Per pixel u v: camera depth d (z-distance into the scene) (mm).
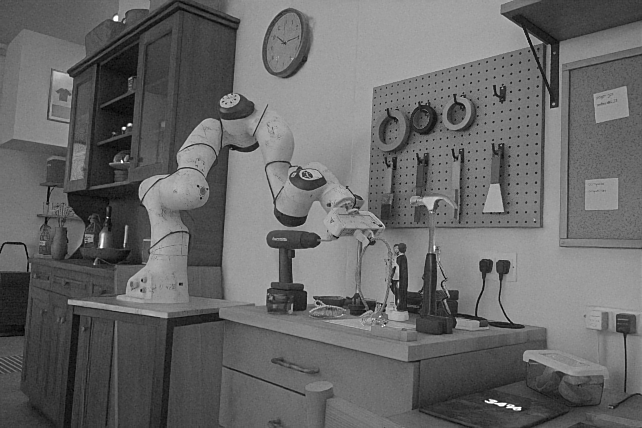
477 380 1134
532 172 1421
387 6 1898
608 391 1165
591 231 1303
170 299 1542
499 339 1201
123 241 3415
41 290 3126
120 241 3451
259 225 2356
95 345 2431
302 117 2199
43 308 3080
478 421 874
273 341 1304
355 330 1142
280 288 1473
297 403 1219
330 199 1503
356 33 2005
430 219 1323
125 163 2906
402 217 1735
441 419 903
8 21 5107
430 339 1068
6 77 5641
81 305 1501
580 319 1317
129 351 2135
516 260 1449
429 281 1303
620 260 1262
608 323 1232
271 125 1638
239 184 2504
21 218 5840
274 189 1611
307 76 2199
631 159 1251
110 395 2272
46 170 6024
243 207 2462
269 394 1297
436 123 1668
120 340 2121
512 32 1525
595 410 1007
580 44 1378
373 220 1530
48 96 5393
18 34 5397
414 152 1722
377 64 1909
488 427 846
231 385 1420
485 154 1530
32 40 5304
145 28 2674
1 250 5631
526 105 1451
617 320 1177
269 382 1309
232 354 1429
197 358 2327
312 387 491
